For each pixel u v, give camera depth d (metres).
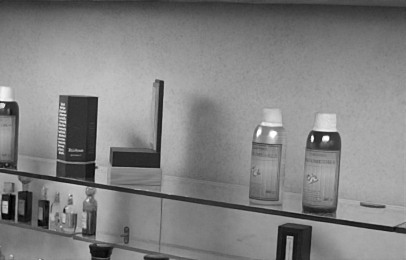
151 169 2.396
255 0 2.315
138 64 2.625
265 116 2.171
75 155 2.470
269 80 2.405
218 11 2.478
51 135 2.809
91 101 2.477
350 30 2.278
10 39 2.886
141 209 2.633
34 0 2.819
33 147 2.851
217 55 2.485
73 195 2.766
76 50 2.744
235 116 2.463
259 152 2.165
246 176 2.453
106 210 2.701
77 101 2.459
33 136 2.849
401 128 2.218
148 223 2.622
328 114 2.093
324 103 2.325
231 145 2.473
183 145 2.555
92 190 2.611
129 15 2.635
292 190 2.382
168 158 2.583
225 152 2.484
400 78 2.214
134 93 2.636
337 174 2.101
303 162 2.362
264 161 2.161
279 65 2.388
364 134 2.270
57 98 2.790
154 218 2.611
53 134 2.805
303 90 2.354
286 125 2.384
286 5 2.369
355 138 2.284
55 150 2.803
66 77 2.768
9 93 2.615
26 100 2.859
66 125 2.464
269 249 2.419
